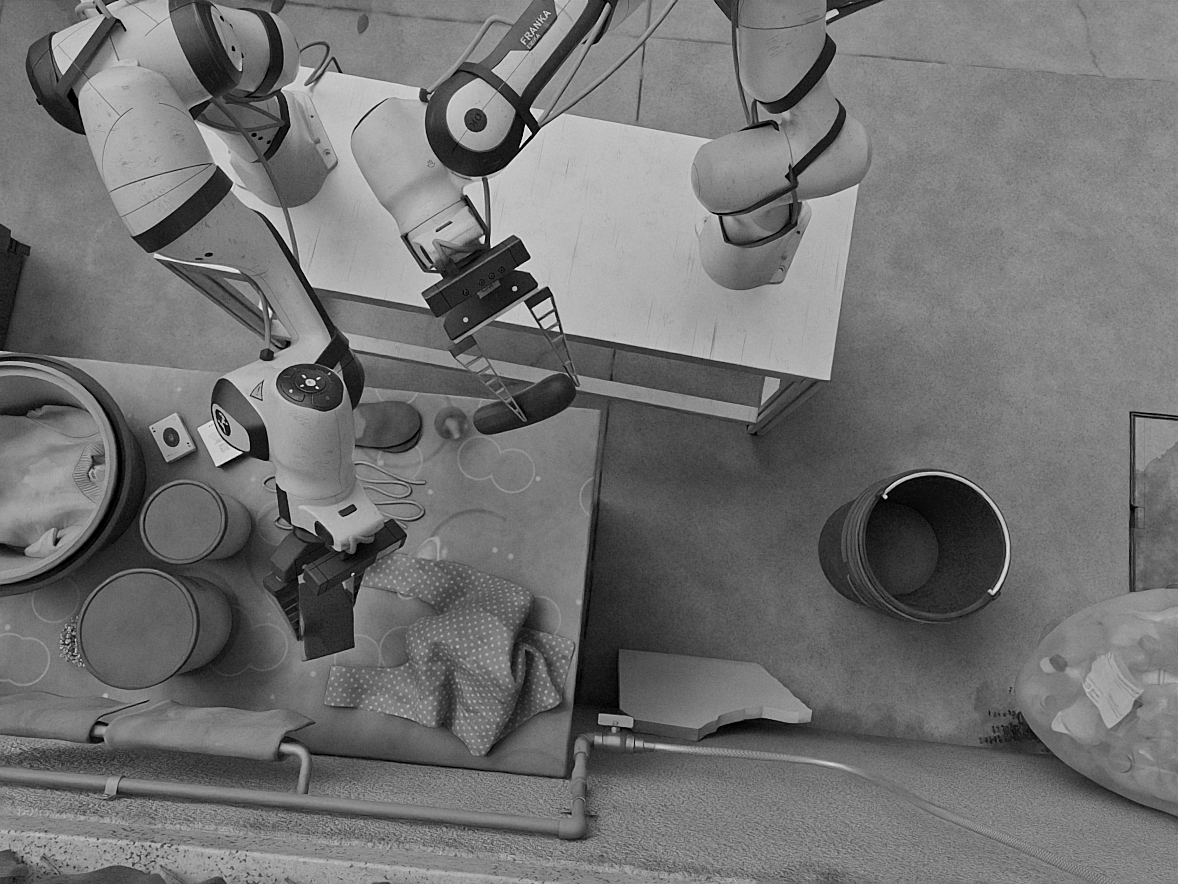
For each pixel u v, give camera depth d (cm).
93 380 120.2
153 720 103.2
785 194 122.7
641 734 170.5
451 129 88.2
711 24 231.0
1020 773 171.7
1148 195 224.1
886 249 221.5
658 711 174.9
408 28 230.4
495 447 132.2
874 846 107.0
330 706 126.1
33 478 126.8
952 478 175.1
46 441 126.7
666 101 227.6
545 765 125.0
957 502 182.3
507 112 89.1
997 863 105.5
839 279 157.4
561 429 132.7
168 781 96.8
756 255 144.8
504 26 230.6
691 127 226.5
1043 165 225.2
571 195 159.7
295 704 126.2
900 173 224.7
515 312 156.2
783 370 154.8
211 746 100.6
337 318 218.0
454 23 230.7
